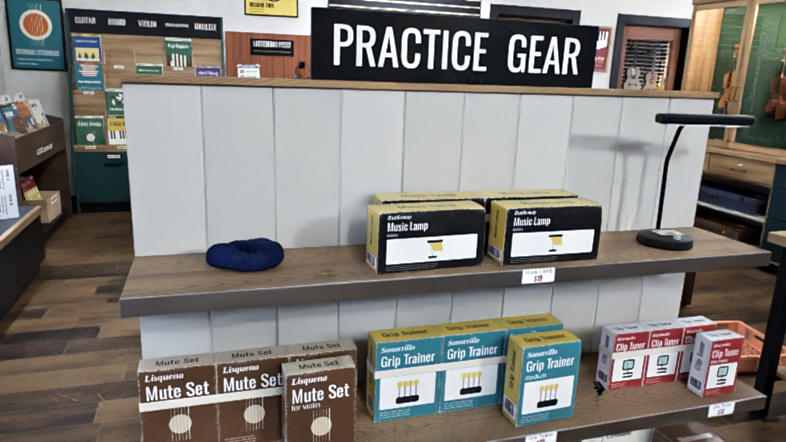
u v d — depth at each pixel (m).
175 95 0.924
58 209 4.971
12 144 3.762
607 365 1.141
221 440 0.922
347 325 1.111
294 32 6.001
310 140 1.004
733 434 2.364
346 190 1.045
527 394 1.003
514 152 1.126
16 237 3.337
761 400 1.143
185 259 0.957
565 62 1.126
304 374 0.872
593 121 1.160
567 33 1.113
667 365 1.171
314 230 1.046
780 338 2.402
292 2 5.918
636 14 7.112
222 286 0.845
